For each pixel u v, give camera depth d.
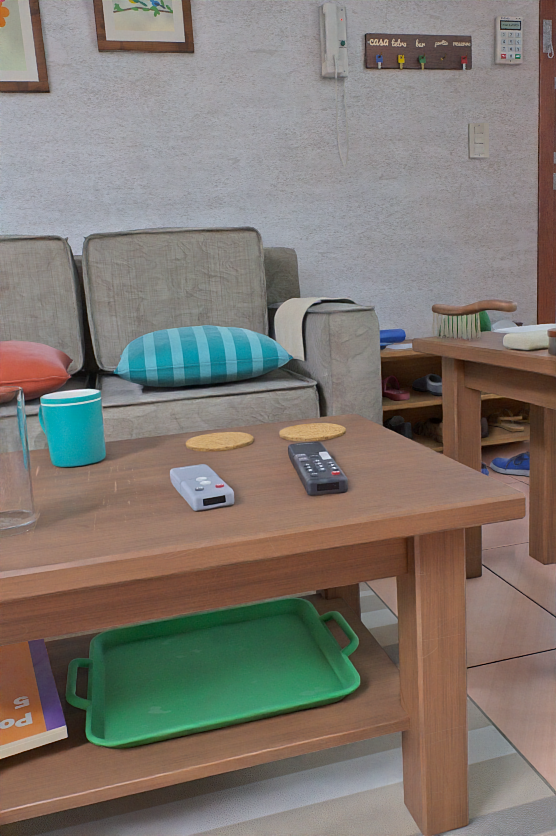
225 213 2.312
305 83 2.304
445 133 2.457
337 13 2.268
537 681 1.090
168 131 2.221
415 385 2.489
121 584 0.669
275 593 0.712
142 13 2.125
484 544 1.653
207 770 0.738
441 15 2.380
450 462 0.821
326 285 2.443
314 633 0.984
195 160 2.258
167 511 0.707
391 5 2.331
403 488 0.732
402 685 0.804
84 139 2.163
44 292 1.831
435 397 2.329
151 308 1.908
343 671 0.873
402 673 0.799
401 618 0.783
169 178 2.247
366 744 0.960
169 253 1.895
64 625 0.661
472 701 1.041
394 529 0.659
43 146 2.137
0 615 0.644
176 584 0.683
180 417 1.501
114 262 1.865
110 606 0.670
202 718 0.809
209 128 2.252
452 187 2.499
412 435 2.503
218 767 0.740
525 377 1.174
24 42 2.058
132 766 0.740
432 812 0.786
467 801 0.797
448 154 2.474
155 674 0.908
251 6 2.219
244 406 1.537
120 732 0.793
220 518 0.675
